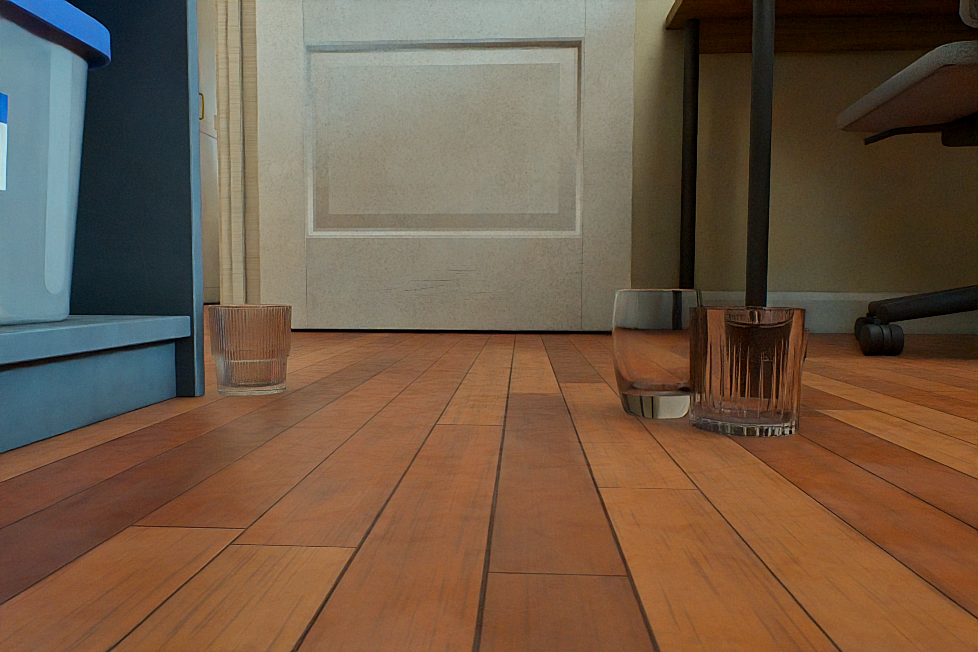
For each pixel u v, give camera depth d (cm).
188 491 37.7
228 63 166.4
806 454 46.4
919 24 156.5
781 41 158.5
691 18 158.7
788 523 32.9
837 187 166.5
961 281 166.1
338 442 49.5
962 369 94.6
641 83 167.7
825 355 113.3
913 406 65.2
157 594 25.1
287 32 160.6
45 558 28.4
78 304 69.1
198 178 69.1
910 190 165.5
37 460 44.2
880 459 45.1
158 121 67.5
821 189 166.7
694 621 23.2
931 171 165.0
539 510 34.7
